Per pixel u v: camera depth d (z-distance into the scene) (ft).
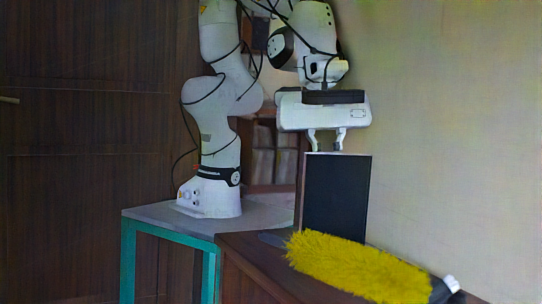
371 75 4.268
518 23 3.089
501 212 3.208
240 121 17.925
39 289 6.854
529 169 3.039
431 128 3.702
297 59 3.982
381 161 4.174
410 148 3.887
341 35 4.620
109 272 7.245
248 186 17.443
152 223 5.043
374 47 4.231
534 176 3.012
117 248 7.246
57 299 6.978
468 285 3.435
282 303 3.369
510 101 3.143
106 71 6.831
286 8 4.526
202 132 5.173
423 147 3.772
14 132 6.438
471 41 3.389
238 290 4.259
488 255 3.295
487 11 3.278
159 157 7.327
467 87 3.421
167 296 7.686
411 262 3.893
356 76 4.441
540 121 2.975
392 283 2.854
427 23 3.723
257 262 3.629
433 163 3.690
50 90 6.554
